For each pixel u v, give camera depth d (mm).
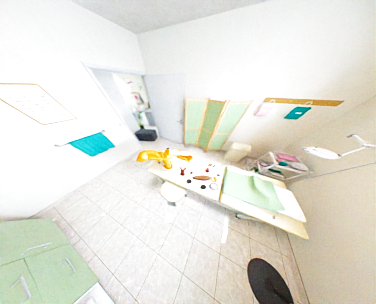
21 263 643
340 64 861
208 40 1075
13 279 562
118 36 1156
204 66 1271
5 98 735
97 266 890
